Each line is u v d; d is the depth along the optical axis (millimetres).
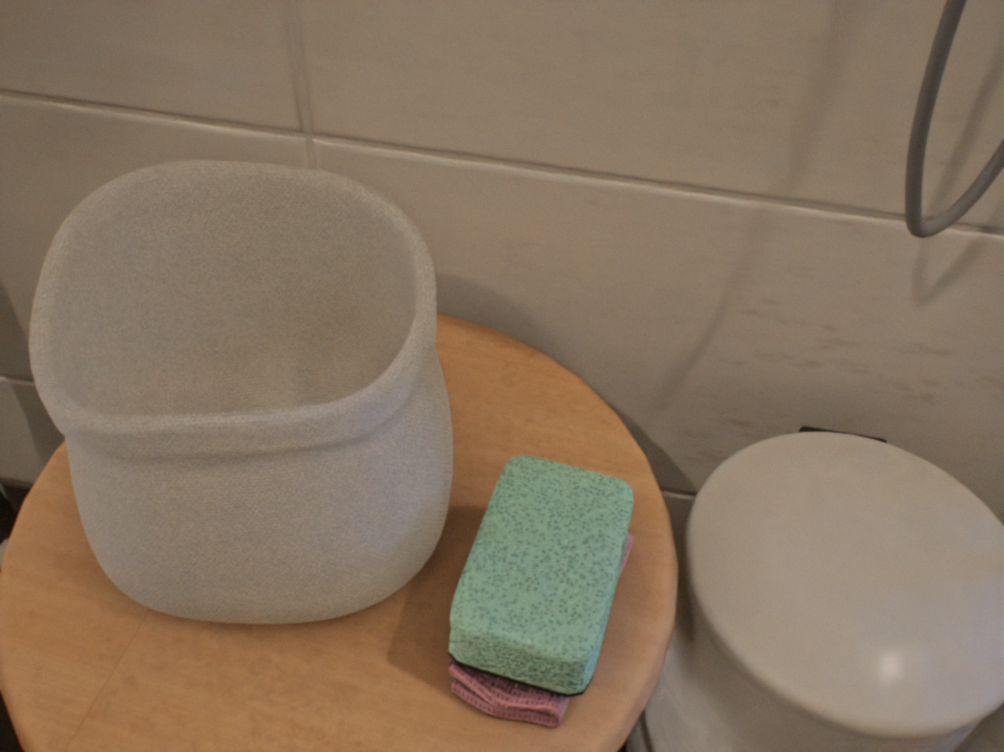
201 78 519
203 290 472
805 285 541
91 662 420
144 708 407
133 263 441
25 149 577
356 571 407
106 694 411
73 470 398
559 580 389
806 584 474
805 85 459
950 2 333
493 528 405
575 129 499
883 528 495
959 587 476
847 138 474
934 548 490
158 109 539
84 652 423
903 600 469
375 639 432
